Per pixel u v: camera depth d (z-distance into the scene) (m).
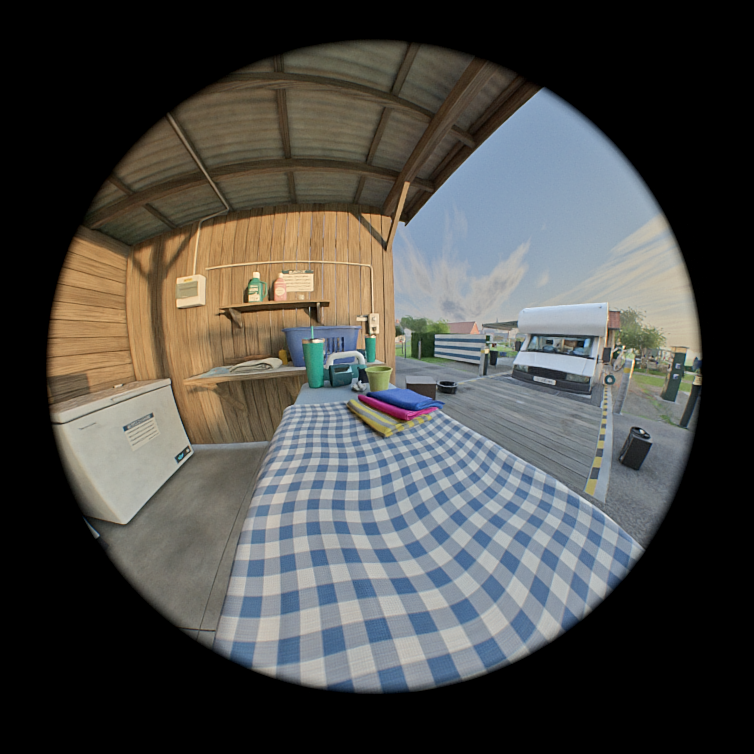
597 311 1.777
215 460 1.015
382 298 1.526
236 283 1.050
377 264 1.445
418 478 0.179
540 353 3.075
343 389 0.575
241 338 1.153
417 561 0.083
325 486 0.169
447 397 2.646
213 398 1.122
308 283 1.268
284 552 0.085
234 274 1.026
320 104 0.343
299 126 0.454
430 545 0.095
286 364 1.136
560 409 1.640
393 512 0.134
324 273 1.301
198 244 0.829
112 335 0.519
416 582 0.066
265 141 0.486
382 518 0.128
